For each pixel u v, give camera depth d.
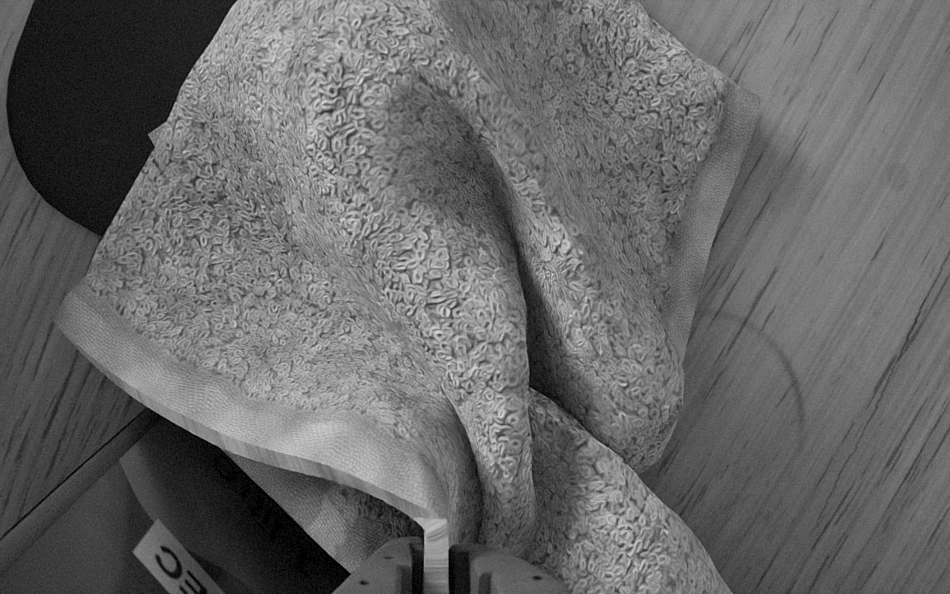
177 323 0.185
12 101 0.202
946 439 0.231
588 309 0.164
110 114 0.204
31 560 0.120
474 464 0.174
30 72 0.201
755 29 0.214
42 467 0.217
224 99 0.178
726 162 0.209
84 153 0.205
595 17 0.197
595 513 0.167
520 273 0.181
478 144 0.165
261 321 0.189
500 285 0.162
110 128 0.204
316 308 0.191
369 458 0.146
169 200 0.191
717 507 0.229
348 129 0.155
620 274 0.169
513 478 0.161
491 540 0.171
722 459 0.228
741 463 0.228
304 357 0.181
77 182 0.205
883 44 0.217
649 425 0.171
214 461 0.195
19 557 0.119
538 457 0.170
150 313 0.186
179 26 0.202
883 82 0.218
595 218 0.204
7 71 0.205
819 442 0.229
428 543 0.137
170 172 0.189
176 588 0.148
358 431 0.152
